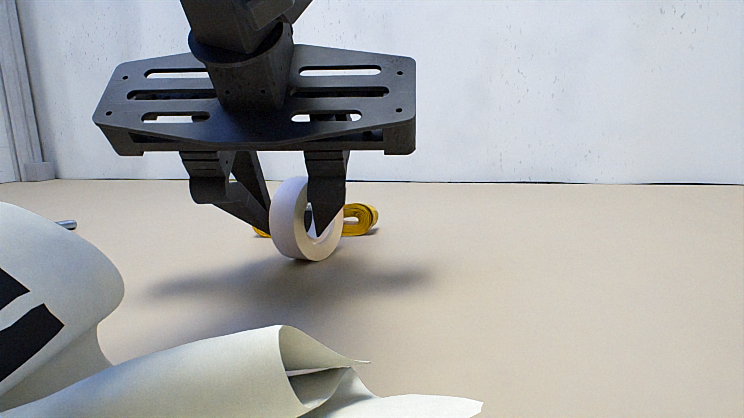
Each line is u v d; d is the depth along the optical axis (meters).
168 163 0.920
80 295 0.164
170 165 0.919
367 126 0.233
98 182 0.950
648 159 0.541
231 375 0.120
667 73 0.520
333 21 0.706
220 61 0.211
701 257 0.293
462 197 0.537
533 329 0.216
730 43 0.492
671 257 0.297
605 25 0.535
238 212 0.305
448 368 0.188
